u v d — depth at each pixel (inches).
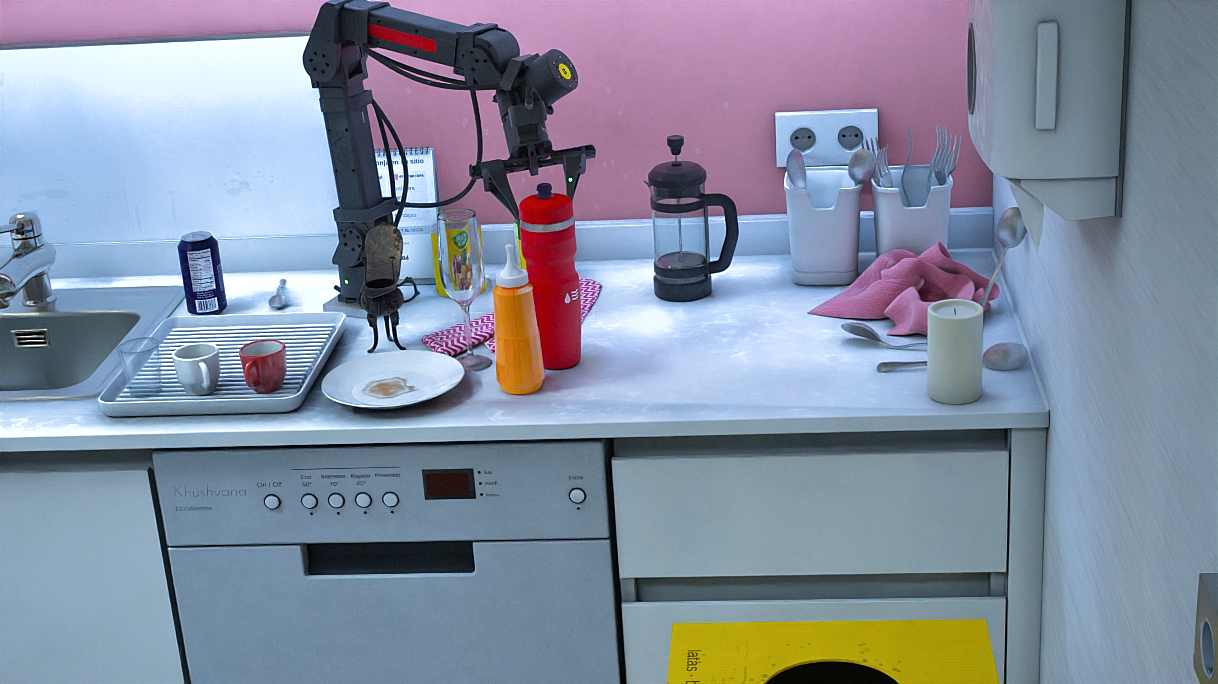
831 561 92.96
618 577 96.95
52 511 95.55
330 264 113.80
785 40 106.90
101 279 115.36
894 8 105.68
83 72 110.45
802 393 91.92
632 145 110.05
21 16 110.08
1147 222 63.28
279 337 102.50
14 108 111.67
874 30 106.25
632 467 91.86
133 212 113.63
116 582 96.88
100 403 94.39
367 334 103.48
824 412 89.60
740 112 108.75
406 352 98.48
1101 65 65.84
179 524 95.09
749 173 110.13
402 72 97.92
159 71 110.04
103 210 113.74
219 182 112.42
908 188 107.01
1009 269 102.33
